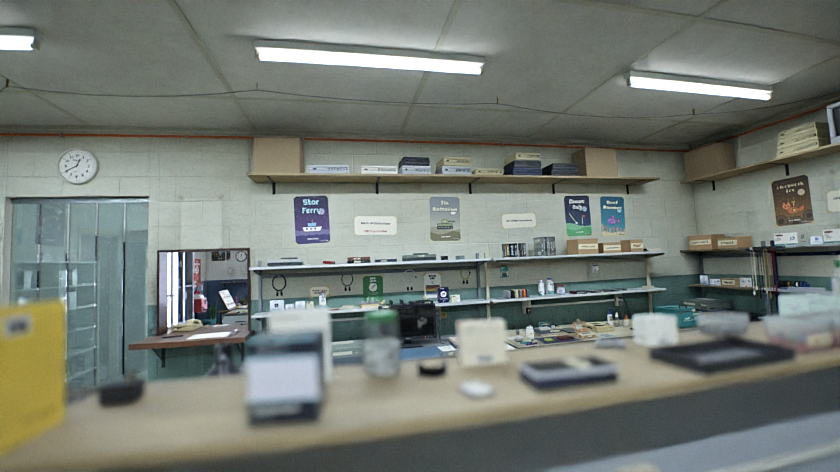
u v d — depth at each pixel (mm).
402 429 478
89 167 2759
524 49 2034
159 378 2769
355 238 3162
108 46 1814
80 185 2757
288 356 486
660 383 571
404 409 518
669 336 810
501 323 734
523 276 3455
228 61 2023
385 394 581
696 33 1913
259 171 2810
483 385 588
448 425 491
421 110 2821
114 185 2807
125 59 1938
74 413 529
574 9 1706
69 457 400
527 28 1843
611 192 3727
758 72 2354
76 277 4048
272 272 3001
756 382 759
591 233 3640
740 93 2500
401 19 1739
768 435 756
